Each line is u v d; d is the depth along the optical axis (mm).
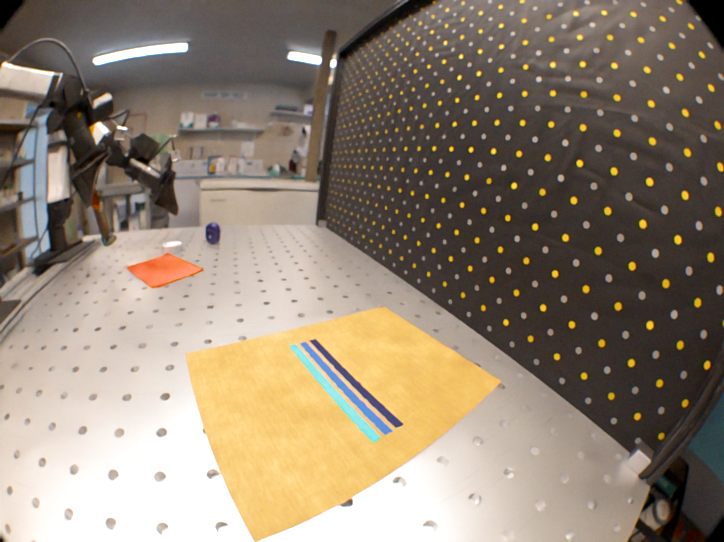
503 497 167
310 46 2196
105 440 151
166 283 468
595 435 217
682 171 116
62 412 147
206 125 3301
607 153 209
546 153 293
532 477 182
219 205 1717
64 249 450
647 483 114
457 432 246
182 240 754
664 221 155
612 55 141
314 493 172
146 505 117
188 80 2863
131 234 774
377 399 285
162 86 2778
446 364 356
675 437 103
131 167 500
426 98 501
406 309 505
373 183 743
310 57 2418
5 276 879
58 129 308
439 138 488
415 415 266
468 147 426
